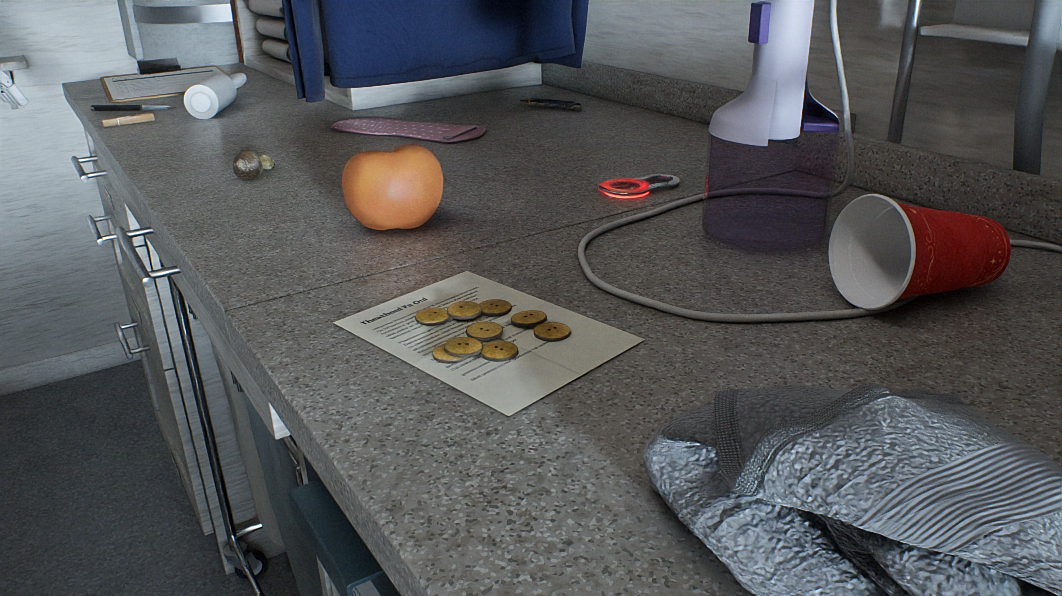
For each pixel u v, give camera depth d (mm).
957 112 830
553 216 776
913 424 308
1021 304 577
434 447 436
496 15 1167
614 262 668
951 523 265
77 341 2337
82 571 1623
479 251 698
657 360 517
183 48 1803
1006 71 778
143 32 1830
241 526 1588
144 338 1614
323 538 569
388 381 501
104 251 2294
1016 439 327
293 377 508
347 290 629
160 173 955
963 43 807
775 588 316
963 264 553
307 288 635
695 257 673
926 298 590
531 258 680
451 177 906
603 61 1294
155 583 1590
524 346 535
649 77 1186
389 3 1055
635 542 365
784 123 656
